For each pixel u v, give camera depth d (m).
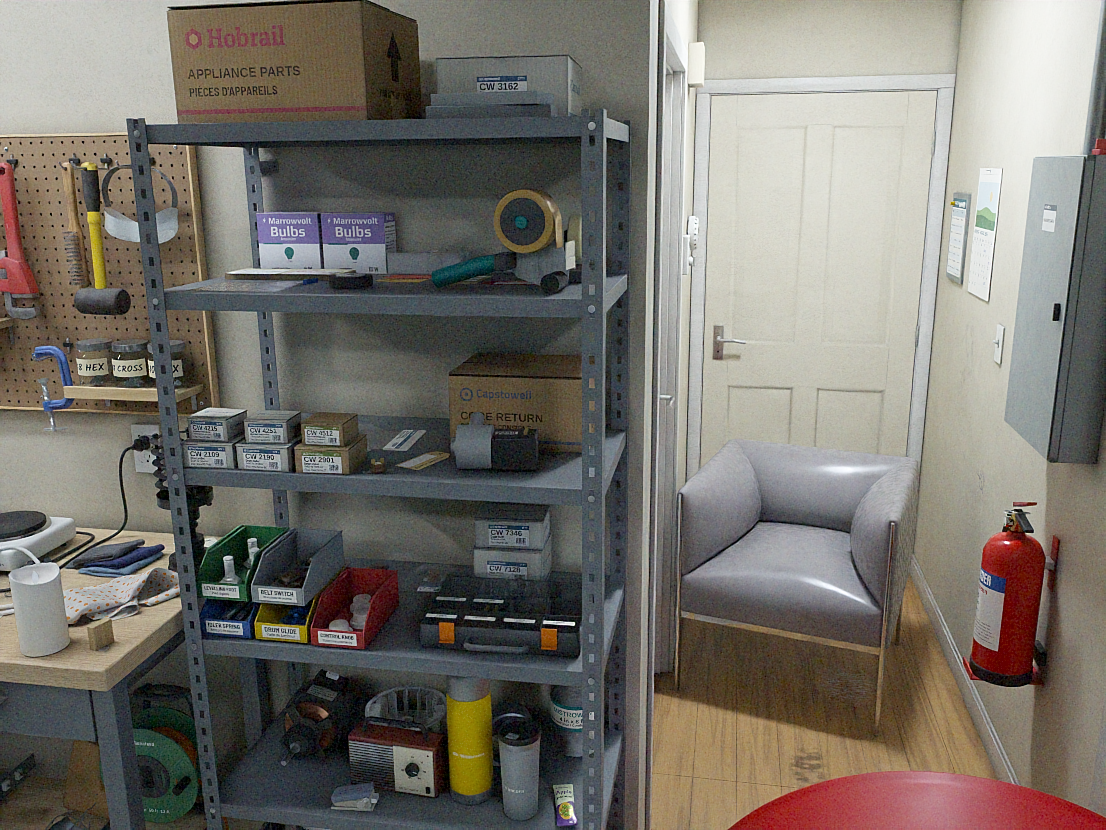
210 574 1.855
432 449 1.841
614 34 1.833
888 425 4.093
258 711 2.279
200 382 2.148
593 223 1.489
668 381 3.140
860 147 3.847
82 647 1.730
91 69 2.042
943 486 3.668
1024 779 2.589
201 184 2.060
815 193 3.918
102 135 2.044
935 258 3.879
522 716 1.996
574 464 1.739
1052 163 2.221
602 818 1.777
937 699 3.211
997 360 2.975
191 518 2.013
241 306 1.636
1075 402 2.142
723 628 3.719
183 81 1.669
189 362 2.141
